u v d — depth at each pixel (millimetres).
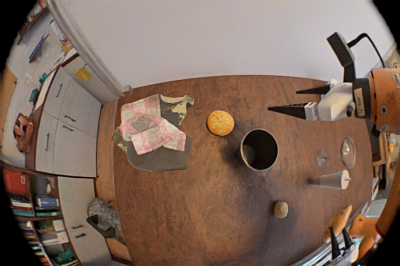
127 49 269
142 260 249
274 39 288
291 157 359
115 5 142
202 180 342
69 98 667
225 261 260
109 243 760
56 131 521
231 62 384
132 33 228
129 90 403
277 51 333
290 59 363
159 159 342
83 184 752
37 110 358
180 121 389
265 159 298
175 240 285
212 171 350
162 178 341
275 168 350
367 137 377
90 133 948
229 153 365
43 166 344
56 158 489
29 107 329
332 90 121
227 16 228
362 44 156
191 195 329
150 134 361
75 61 585
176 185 337
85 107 888
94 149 980
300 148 368
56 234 255
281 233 283
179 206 319
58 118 548
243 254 267
